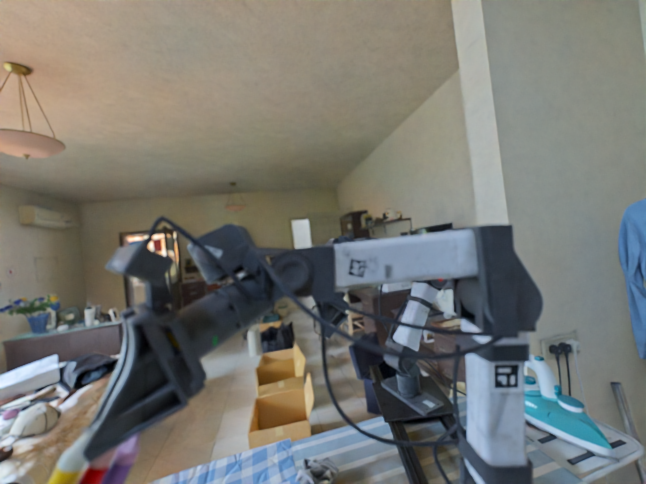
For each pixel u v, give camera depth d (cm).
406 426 72.4
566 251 111.3
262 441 167.4
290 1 156.1
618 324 116.4
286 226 635.6
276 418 212.2
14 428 153.6
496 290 29.9
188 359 26.3
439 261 32.3
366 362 239.1
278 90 240.9
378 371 98.1
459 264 31.8
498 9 108.3
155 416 25.8
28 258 416.7
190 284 580.3
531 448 60.7
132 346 24.2
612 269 116.9
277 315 464.8
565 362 108.9
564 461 57.9
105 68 191.2
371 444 67.4
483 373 32.6
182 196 585.6
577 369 106.6
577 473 54.8
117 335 321.7
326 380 32.2
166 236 495.2
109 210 553.5
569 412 72.3
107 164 363.2
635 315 111.2
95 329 316.9
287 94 248.7
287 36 181.4
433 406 72.1
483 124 111.5
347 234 530.5
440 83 259.7
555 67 114.1
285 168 471.1
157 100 235.2
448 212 274.4
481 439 33.0
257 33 176.0
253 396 270.3
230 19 163.4
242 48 187.3
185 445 209.5
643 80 126.4
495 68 106.7
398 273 32.4
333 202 664.6
